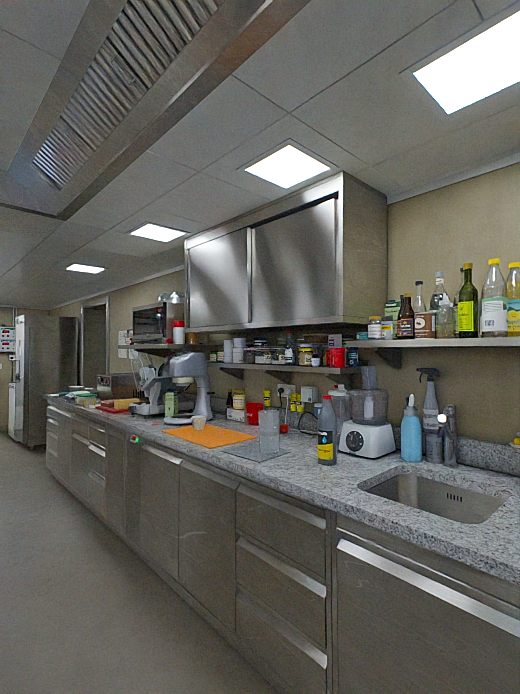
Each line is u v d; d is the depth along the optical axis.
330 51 0.982
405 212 1.810
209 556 1.769
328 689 1.255
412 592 1.045
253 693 1.502
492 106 1.210
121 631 1.826
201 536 1.821
